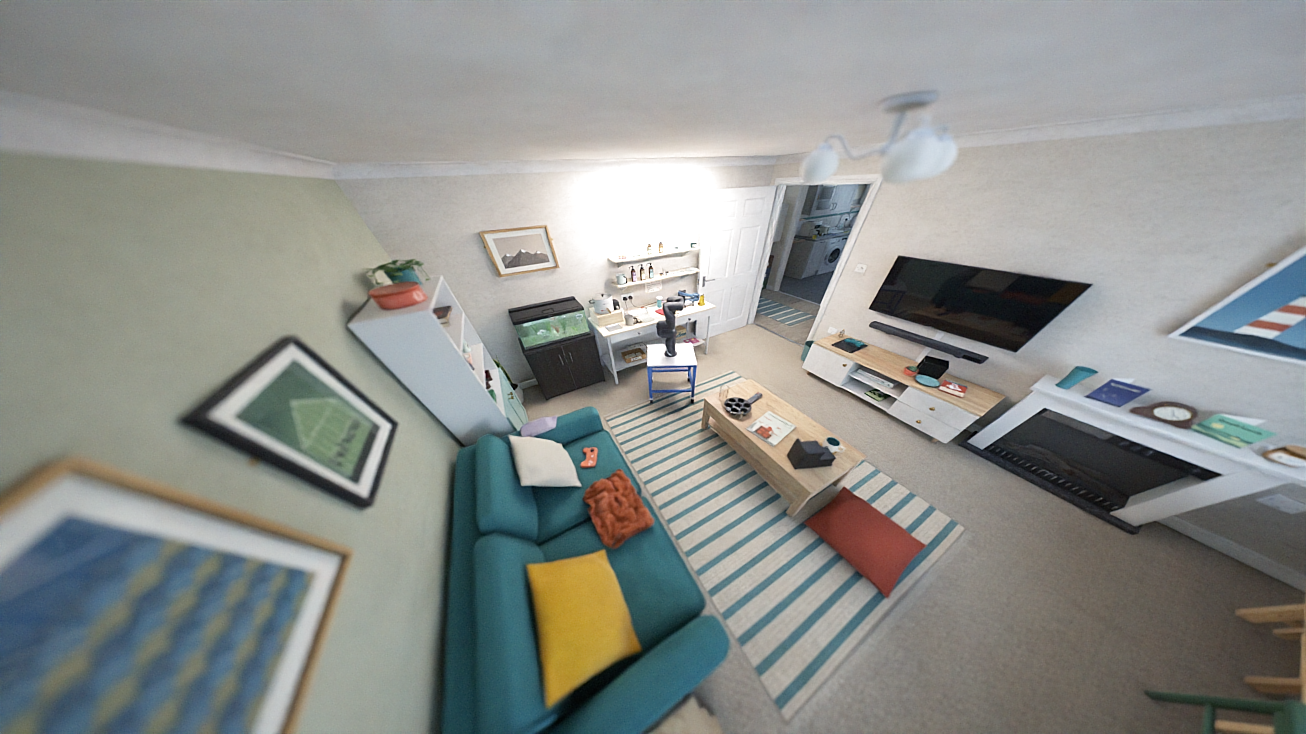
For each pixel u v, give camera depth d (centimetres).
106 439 43.7
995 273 179.6
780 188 291.4
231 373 64.8
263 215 95.0
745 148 187.6
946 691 115.3
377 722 63.6
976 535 163.3
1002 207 171.8
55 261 46.3
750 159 266.5
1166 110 120.1
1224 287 126.7
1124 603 135.5
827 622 134.5
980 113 104.7
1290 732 81.7
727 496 189.9
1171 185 128.2
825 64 49.1
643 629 106.7
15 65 35.2
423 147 113.9
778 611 138.6
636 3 29.6
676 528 173.9
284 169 115.1
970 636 128.4
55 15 26.7
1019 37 42.6
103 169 57.7
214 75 40.8
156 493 44.4
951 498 182.1
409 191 174.7
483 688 73.4
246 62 37.6
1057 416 170.6
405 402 131.7
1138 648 123.0
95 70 37.5
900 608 137.7
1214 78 72.5
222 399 58.1
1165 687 113.6
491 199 195.8
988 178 172.2
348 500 79.2
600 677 98.0
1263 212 115.1
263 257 87.6
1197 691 112.4
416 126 78.0
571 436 189.0
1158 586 140.3
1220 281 126.9
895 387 237.1
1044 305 167.6
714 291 333.5
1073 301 158.4
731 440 217.5
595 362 281.9
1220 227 122.9
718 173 262.7
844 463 163.1
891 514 175.1
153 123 62.3
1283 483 121.3
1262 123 109.8
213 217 76.9
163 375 53.3
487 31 33.3
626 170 224.8
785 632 132.2
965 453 210.0
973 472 196.7
